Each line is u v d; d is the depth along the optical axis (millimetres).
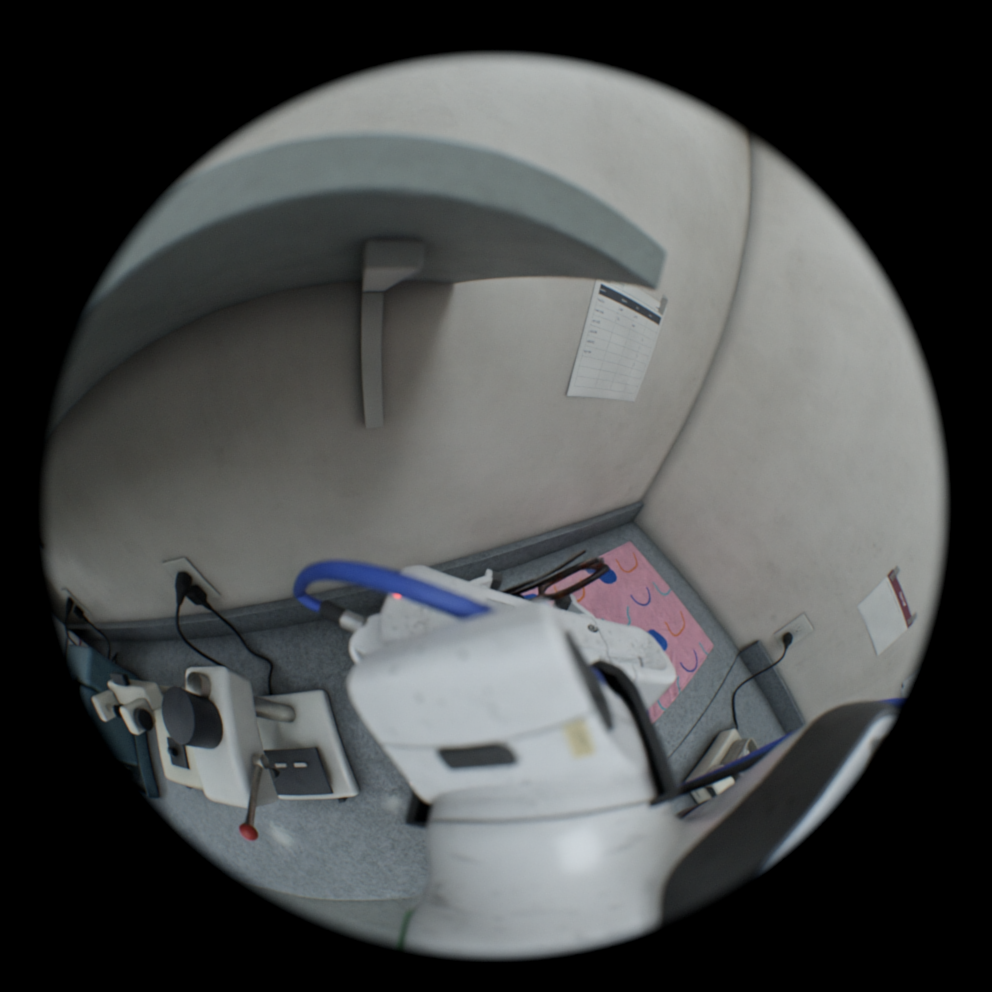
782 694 282
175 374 94
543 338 276
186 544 194
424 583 70
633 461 588
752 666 408
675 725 339
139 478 104
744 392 406
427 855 132
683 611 575
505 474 417
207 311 73
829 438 220
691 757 269
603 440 473
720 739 265
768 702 318
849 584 174
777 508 384
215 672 124
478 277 137
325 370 196
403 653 56
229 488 205
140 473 103
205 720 71
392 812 190
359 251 60
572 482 522
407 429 287
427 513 397
